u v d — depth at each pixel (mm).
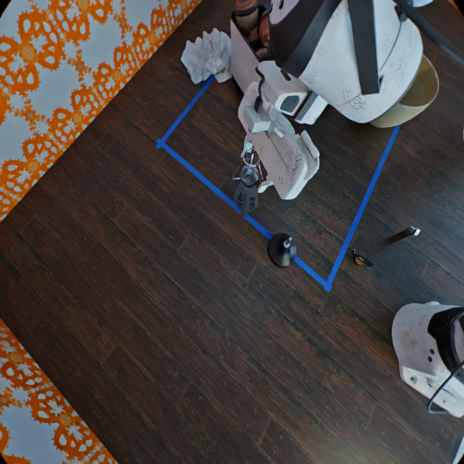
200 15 782
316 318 532
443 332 410
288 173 385
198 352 509
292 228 588
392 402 489
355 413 483
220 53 735
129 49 657
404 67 223
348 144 657
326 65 216
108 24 577
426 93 598
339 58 210
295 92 310
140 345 511
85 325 520
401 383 499
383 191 620
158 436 467
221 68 689
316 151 354
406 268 566
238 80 657
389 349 517
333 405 486
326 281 554
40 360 500
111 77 651
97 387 488
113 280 547
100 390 487
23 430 365
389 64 217
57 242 569
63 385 488
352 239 583
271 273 557
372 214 602
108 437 465
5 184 549
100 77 624
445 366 409
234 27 556
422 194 619
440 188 625
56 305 530
